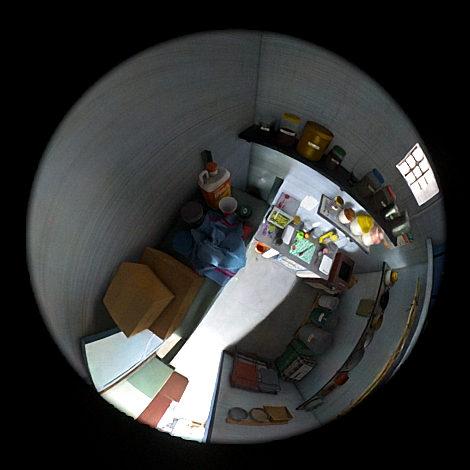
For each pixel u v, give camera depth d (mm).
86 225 187
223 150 647
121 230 336
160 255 427
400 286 535
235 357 1400
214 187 465
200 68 131
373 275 1173
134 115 147
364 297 1150
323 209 896
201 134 423
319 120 431
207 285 534
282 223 1363
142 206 386
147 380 724
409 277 419
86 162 111
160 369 1185
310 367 998
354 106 185
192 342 1706
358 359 479
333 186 806
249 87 363
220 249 542
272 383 894
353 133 346
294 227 1486
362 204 526
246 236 599
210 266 518
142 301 237
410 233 361
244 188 1501
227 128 530
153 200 425
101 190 199
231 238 563
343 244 1314
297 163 851
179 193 551
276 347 1679
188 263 561
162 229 571
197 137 418
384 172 355
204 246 497
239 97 393
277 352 1641
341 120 332
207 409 908
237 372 1032
